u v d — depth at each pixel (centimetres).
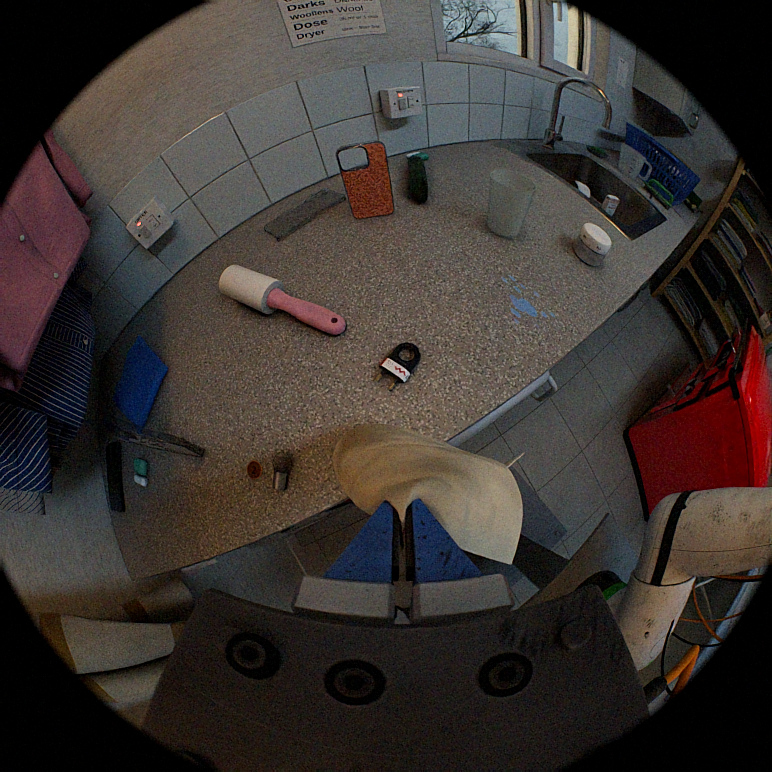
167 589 29.5
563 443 107.3
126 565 25.8
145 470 30.9
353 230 40.9
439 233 38.3
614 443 101.6
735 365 25.3
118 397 36.7
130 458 33.2
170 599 28.0
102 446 35.5
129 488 31.3
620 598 19.2
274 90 22.7
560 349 29.8
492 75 28.3
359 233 40.4
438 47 21.6
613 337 119.1
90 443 33.6
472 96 36.1
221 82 14.9
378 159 29.9
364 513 110.4
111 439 35.5
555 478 102.9
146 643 12.1
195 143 24.4
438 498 8.8
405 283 35.6
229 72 13.5
